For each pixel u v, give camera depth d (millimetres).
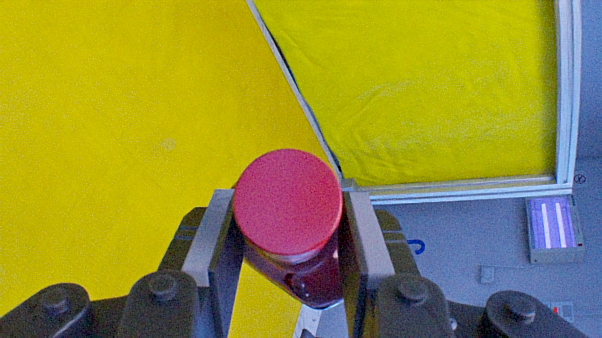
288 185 71
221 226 85
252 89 755
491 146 909
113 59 471
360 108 938
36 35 372
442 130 909
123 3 487
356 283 76
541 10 630
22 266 343
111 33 469
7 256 329
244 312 670
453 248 2357
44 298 56
